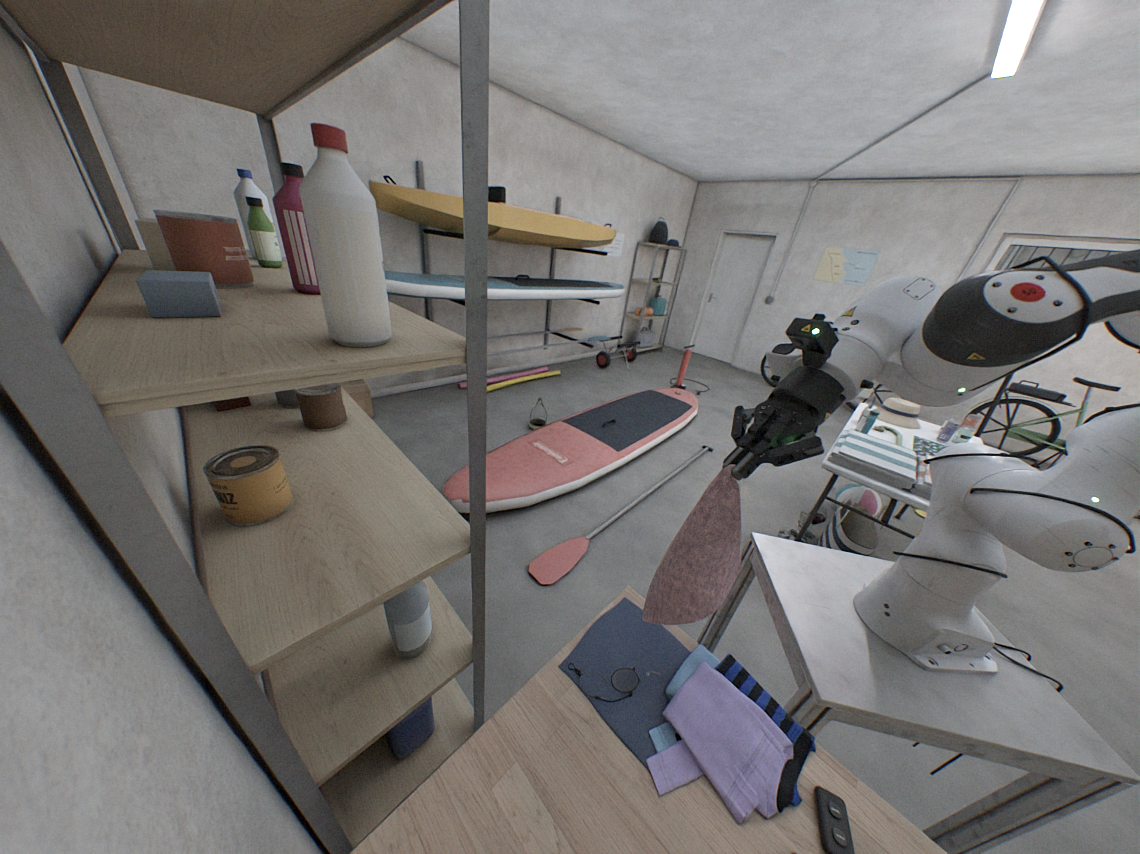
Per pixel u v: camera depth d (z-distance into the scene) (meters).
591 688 0.560
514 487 2.145
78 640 0.255
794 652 0.655
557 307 4.558
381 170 2.681
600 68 2.504
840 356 0.438
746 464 0.459
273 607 0.558
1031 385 3.797
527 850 0.405
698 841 0.427
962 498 0.580
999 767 1.283
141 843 0.244
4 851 0.158
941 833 0.726
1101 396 3.508
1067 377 3.621
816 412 0.444
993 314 0.329
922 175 3.893
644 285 5.727
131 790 0.253
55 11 0.563
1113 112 2.215
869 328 0.442
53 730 0.207
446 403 3.425
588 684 0.565
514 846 0.406
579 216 4.206
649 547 2.048
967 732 0.548
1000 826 0.637
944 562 0.591
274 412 1.086
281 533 0.686
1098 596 2.122
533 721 0.514
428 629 0.896
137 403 0.309
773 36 1.922
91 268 0.649
